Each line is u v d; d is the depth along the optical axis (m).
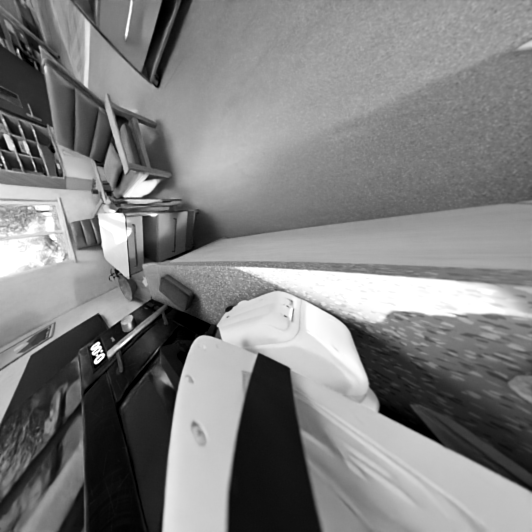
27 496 0.457
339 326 0.151
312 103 0.661
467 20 0.528
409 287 0.142
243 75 0.808
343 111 0.620
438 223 0.378
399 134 0.567
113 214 0.711
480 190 0.525
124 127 1.106
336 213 0.649
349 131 0.613
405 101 0.562
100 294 1.970
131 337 0.256
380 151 0.584
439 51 0.542
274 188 0.755
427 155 0.549
